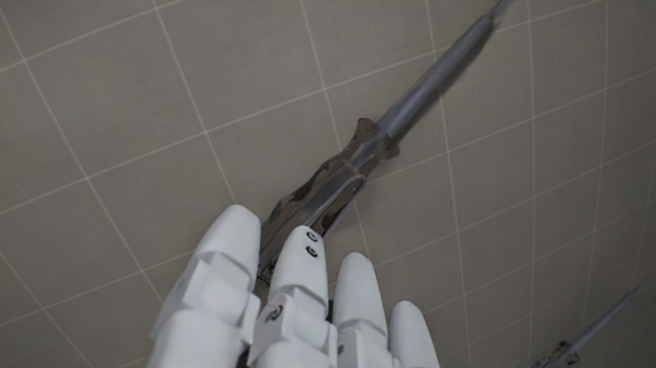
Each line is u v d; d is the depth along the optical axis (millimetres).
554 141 211
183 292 79
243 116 160
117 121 147
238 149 165
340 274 136
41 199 150
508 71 185
